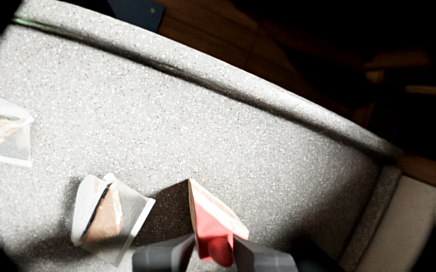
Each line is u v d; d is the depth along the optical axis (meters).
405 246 0.285
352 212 0.356
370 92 1.336
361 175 0.342
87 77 0.209
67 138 0.216
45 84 0.199
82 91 0.210
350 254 0.360
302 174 0.306
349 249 0.365
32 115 0.201
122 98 0.222
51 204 0.225
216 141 0.260
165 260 0.136
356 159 0.330
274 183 0.296
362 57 1.385
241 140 0.269
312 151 0.302
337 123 0.276
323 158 0.310
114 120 0.225
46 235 0.230
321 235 0.347
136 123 0.232
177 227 0.272
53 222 0.229
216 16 1.086
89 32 0.183
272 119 0.274
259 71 1.213
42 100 0.201
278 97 0.245
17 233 0.219
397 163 0.339
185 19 1.050
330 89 1.367
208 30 1.092
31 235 0.225
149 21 0.998
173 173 0.255
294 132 0.287
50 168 0.217
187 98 0.240
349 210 0.353
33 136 0.206
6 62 0.182
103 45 0.204
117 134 0.229
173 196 0.261
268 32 1.176
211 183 0.271
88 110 0.216
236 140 0.267
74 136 0.217
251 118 0.266
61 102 0.207
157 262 0.136
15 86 0.190
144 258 0.136
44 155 0.213
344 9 1.270
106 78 0.214
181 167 0.256
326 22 1.256
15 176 0.208
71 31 0.183
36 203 0.220
